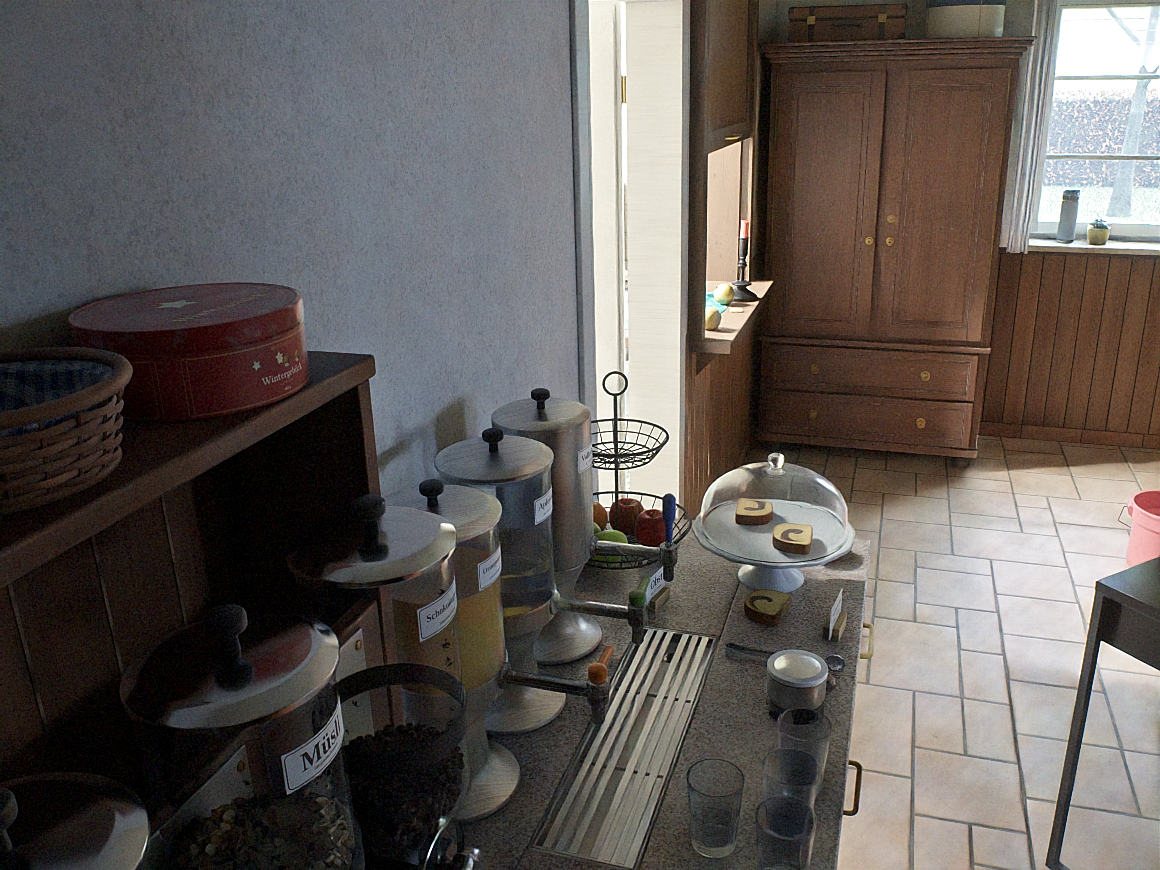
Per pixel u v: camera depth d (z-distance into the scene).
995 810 2.491
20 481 0.599
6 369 0.712
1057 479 4.497
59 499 0.622
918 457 4.801
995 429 5.031
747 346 4.647
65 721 0.838
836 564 1.887
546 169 1.902
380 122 1.294
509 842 1.217
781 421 4.808
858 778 1.730
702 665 1.619
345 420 0.940
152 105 0.901
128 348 0.743
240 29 1.010
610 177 3.015
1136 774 2.597
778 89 4.313
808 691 1.401
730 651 1.586
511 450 1.356
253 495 1.007
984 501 4.290
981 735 2.778
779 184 4.437
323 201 1.183
